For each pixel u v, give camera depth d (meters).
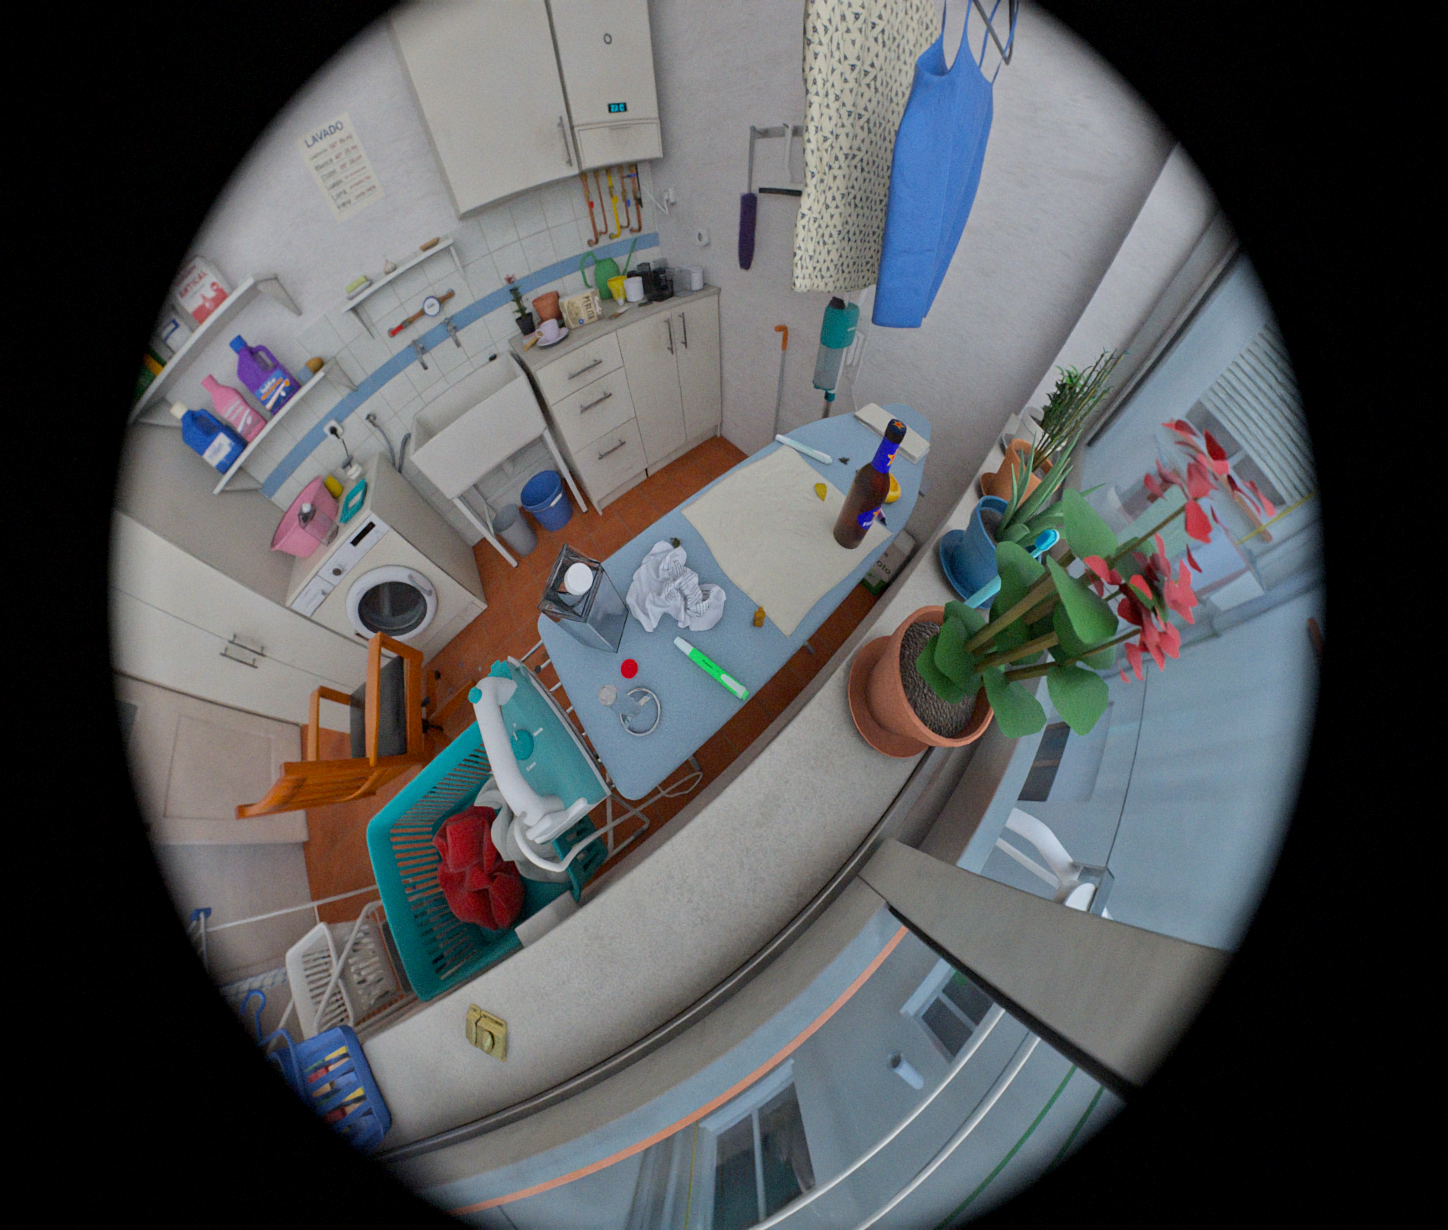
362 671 1.037
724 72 0.462
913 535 1.193
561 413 1.166
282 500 0.679
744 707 1.268
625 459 1.590
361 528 0.769
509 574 1.611
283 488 0.665
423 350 0.894
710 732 0.405
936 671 0.183
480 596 1.474
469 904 0.472
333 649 0.861
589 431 1.325
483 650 1.411
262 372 0.376
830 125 0.246
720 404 1.786
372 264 0.540
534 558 1.648
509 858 0.557
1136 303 0.208
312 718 0.638
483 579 1.607
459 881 0.525
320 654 0.811
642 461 1.684
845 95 0.213
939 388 0.770
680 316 1.194
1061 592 0.083
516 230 0.838
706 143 0.712
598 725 0.411
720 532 0.544
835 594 0.484
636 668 0.442
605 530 1.704
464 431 0.955
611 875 0.655
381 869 0.392
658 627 0.473
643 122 0.643
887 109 0.242
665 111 0.676
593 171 0.788
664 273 1.160
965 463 0.832
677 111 0.655
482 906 0.487
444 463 0.965
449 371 1.043
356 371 0.719
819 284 0.507
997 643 0.150
